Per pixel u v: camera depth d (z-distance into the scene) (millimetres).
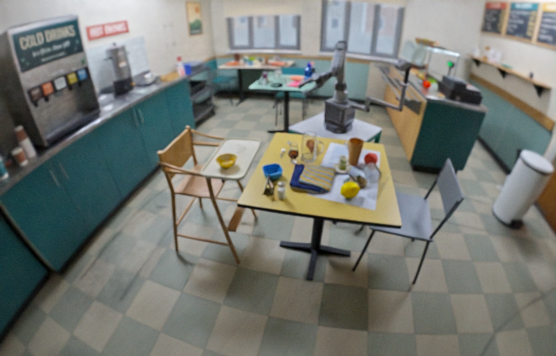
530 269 1403
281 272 1598
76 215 1493
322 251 1718
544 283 1264
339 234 1882
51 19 1043
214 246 1770
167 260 1632
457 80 2016
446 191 1233
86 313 1186
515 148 2405
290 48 4203
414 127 2454
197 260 1654
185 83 2772
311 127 1864
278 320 1310
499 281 1380
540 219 1853
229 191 2319
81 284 1356
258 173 1286
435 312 1278
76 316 1149
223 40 4280
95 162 1655
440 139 2290
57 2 1336
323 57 4114
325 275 1575
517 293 1263
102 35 1955
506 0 2275
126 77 2147
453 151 2323
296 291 1477
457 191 1104
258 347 1167
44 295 1204
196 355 1099
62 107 1458
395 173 2582
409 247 1742
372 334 1212
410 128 2593
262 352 1143
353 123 1948
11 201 958
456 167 2417
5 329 850
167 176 1356
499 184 2392
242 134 3337
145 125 2211
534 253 1523
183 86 2743
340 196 1134
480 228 1846
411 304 1348
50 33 1072
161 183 2405
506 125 2608
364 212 1043
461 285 1412
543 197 1905
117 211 2021
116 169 1899
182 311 1317
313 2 3602
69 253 1416
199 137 3280
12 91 1027
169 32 3027
